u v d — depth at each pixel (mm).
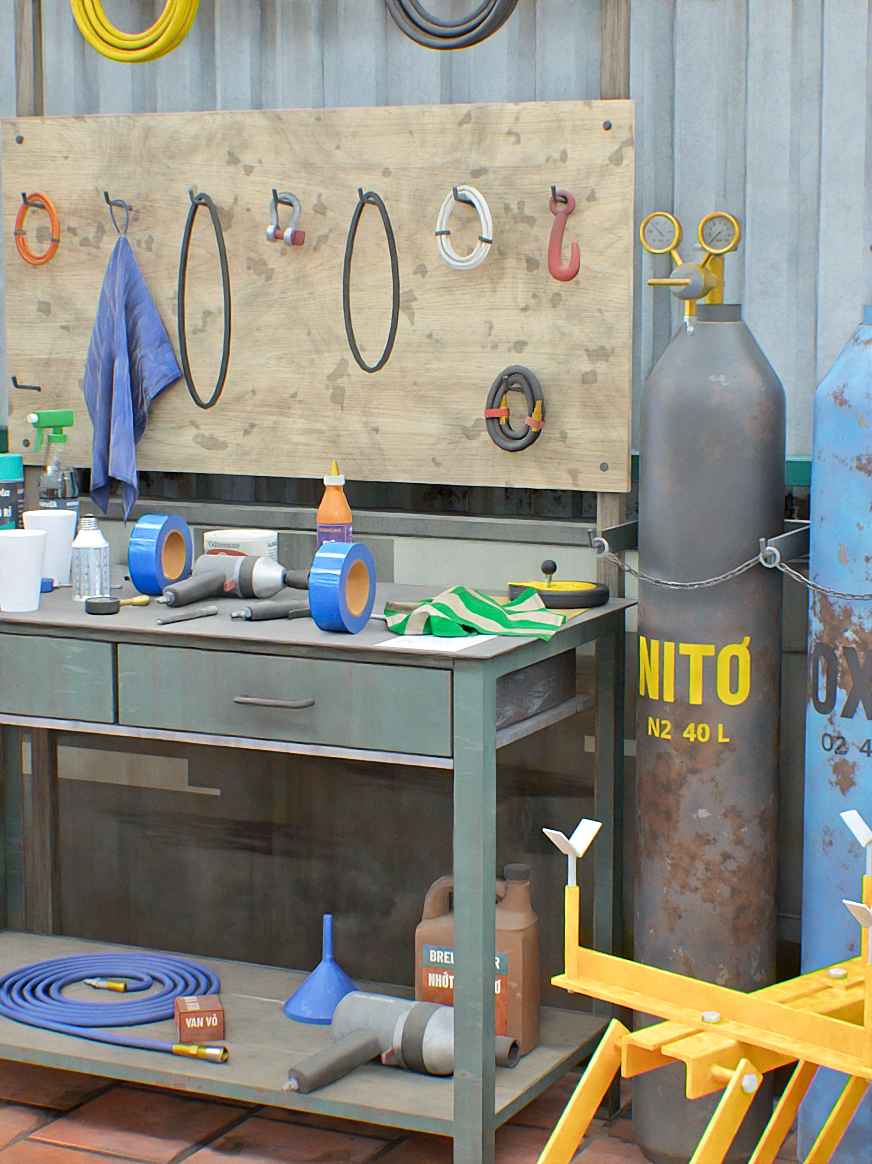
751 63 3894
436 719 3389
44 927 4470
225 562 3854
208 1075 3653
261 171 4059
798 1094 3099
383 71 4191
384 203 3967
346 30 4196
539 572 4078
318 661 3461
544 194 3843
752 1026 2873
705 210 3956
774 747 3632
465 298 3925
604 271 3815
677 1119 3665
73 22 4431
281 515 4280
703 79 3930
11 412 4340
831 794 3506
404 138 3937
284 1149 3784
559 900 4137
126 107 4403
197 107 4354
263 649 3501
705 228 3472
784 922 3797
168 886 4483
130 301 4170
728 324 3558
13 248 4295
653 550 3588
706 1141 2746
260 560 3841
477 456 3950
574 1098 2890
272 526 4291
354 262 4004
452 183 3910
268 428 4114
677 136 3962
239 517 4318
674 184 3973
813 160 3891
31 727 4427
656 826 3633
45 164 4244
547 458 3896
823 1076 3566
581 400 3859
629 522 3692
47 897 4458
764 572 3568
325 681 3459
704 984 2922
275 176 4049
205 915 4455
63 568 4002
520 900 3729
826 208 3872
